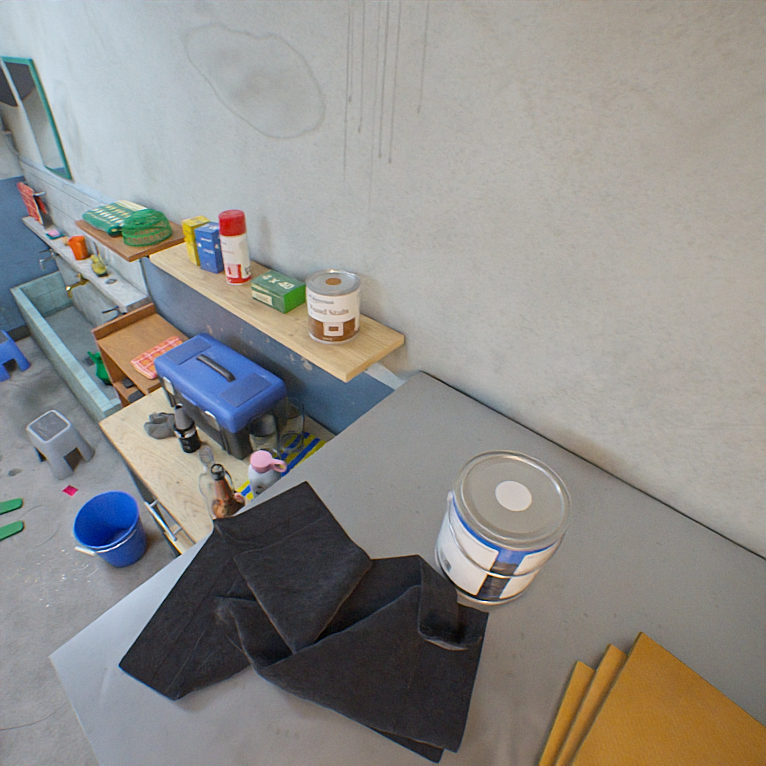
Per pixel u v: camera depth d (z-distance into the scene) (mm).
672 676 470
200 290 1080
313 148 867
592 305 651
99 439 2351
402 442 798
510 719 458
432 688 479
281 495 692
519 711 465
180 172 1250
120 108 1322
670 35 430
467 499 525
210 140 1079
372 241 888
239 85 912
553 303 694
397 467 753
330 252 986
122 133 1392
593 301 647
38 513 1947
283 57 796
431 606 539
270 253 1138
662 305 578
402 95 683
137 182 1481
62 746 1281
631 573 605
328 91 772
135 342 1722
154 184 1398
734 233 478
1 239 2668
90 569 1762
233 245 1011
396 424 832
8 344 2641
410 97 676
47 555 1787
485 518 504
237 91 926
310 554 613
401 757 427
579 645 525
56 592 1664
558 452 792
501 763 424
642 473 721
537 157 597
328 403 1297
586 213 591
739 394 556
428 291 856
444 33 586
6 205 2605
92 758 1263
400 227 825
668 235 531
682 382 606
